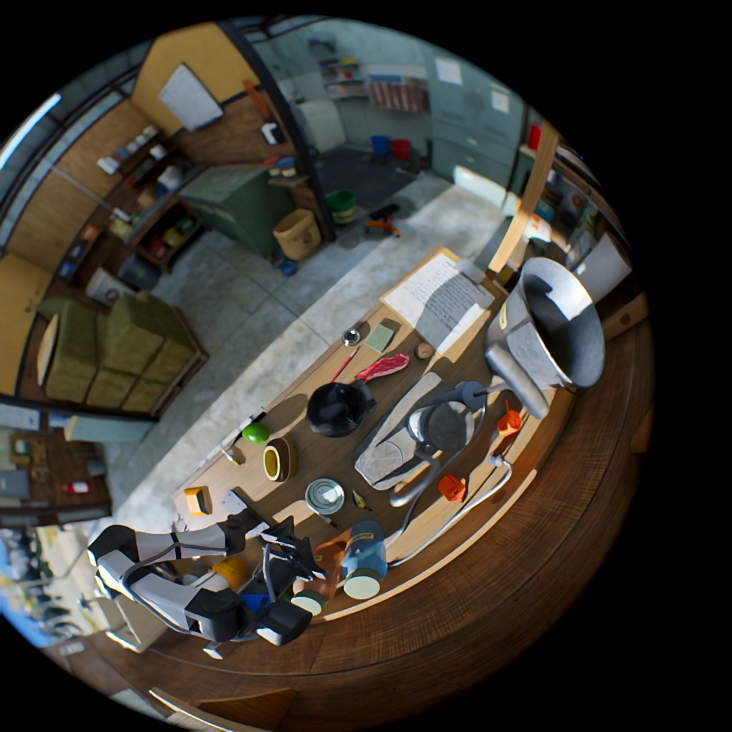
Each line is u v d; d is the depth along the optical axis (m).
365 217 1.588
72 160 0.703
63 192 0.958
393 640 0.138
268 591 0.206
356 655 0.139
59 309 1.291
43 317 1.235
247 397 1.631
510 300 0.242
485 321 0.394
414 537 0.359
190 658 0.213
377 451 0.427
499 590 0.091
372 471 0.420
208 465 0.612
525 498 0.200
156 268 2.832
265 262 1.888
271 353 1.634
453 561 0.241
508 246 0.285
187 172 1.778
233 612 0.157
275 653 0.217
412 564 0.312
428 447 0.385
